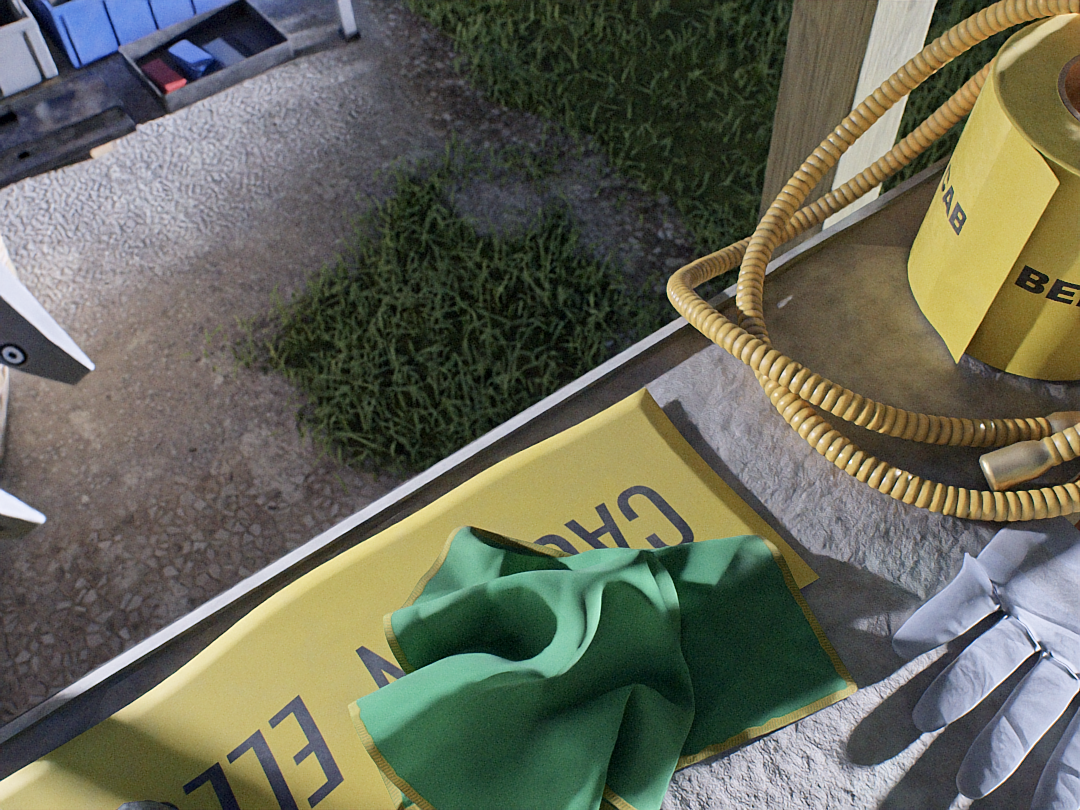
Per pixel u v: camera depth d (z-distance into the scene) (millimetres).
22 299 294
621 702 486
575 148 2131
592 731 482
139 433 1727
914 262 667
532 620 517
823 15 942
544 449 599
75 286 1902
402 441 1715
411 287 1915
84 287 1901
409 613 515
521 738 504
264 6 2378
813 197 1108
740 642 532
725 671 522
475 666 496
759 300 652
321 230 1991
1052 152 528
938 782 500
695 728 510
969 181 586
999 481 572
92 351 1820
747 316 642
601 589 497
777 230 683
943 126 728
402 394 1780
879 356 643
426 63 2274
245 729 506
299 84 2228
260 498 1662
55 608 1552
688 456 598
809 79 1007
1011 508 564
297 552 573
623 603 506
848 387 630
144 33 2274
